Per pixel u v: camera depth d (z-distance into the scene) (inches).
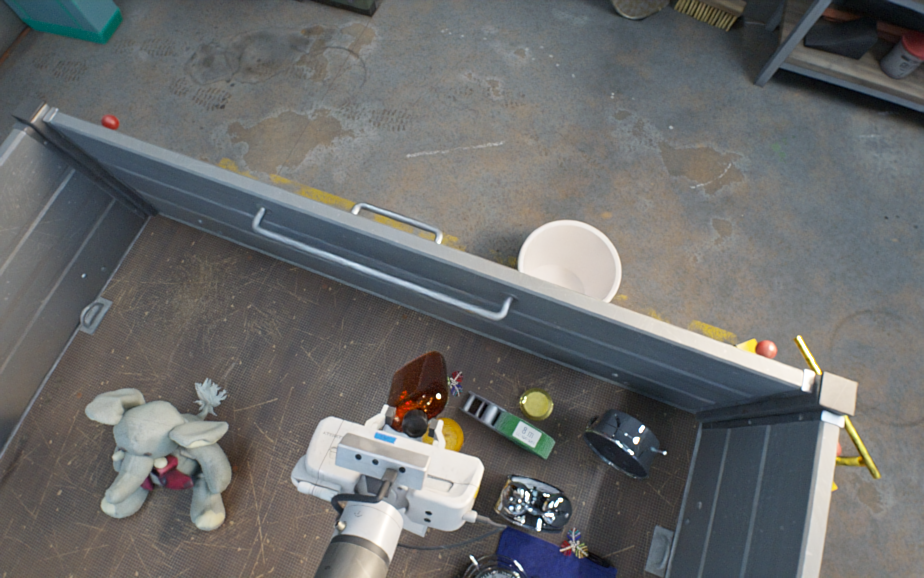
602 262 54.20
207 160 68.26
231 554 32.15
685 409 35.05
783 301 60.02
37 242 32.23
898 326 58.69
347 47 74.92
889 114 69.50
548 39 74.89
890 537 50.72
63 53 75.77
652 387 33.20
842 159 66.93
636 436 28.60
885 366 57.05
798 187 65.49
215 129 70.06
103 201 36.18
